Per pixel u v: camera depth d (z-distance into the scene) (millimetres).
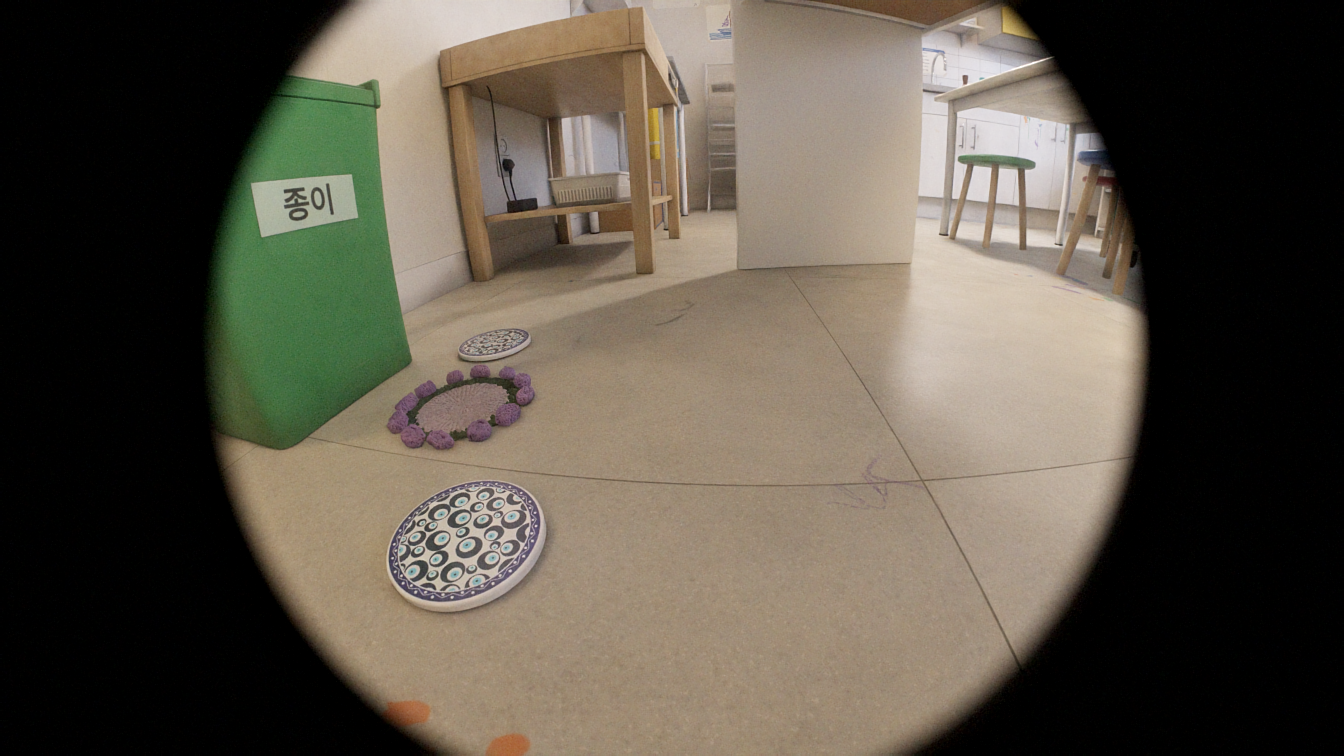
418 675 129
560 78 814
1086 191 662
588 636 156
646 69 809
